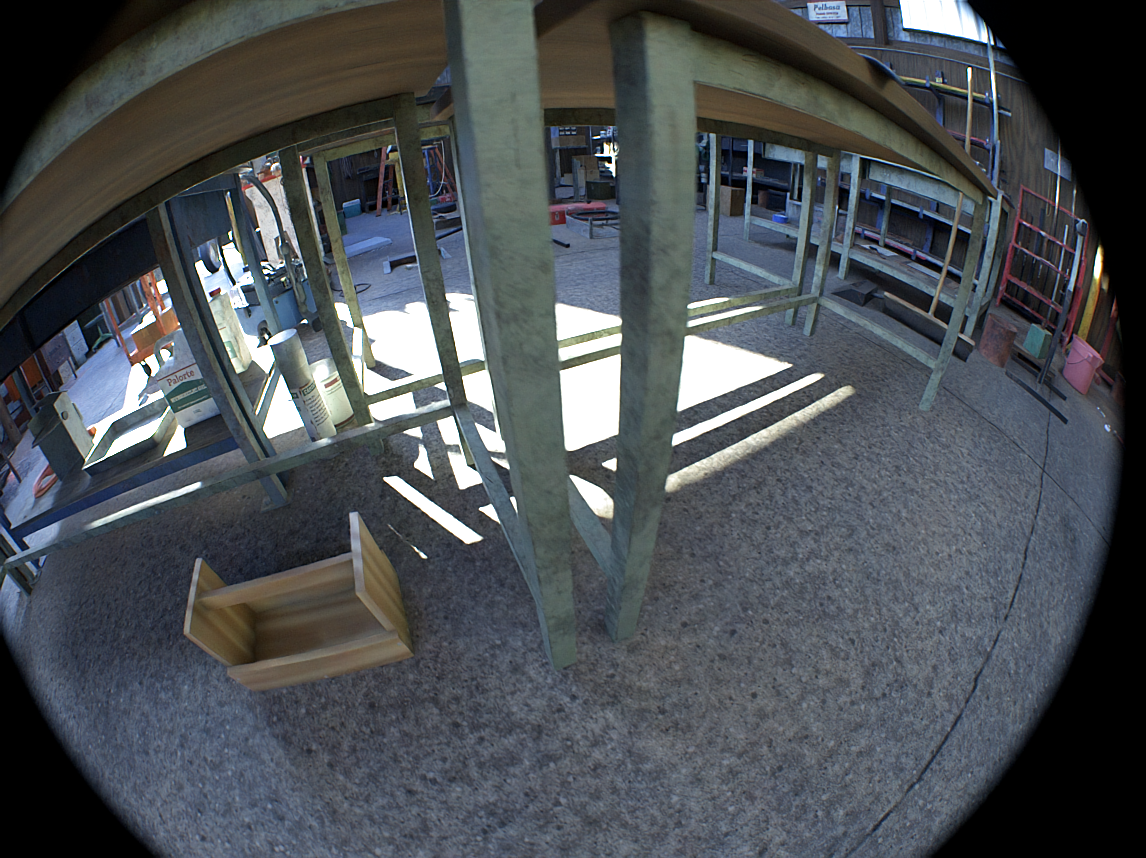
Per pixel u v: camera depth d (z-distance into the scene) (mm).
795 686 480
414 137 570
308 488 961
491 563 763
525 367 257
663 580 697
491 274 216
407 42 276
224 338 1007
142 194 391
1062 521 440
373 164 6990
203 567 516
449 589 718
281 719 476
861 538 678
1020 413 859
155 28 64
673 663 563
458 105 177
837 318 1569
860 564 630
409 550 796
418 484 955
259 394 962
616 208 4086
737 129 840
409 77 421
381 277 2566
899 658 446
